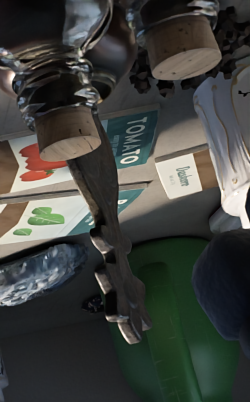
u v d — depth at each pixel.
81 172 0.302
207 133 0.510
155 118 0.531
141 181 0.639
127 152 0.571
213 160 0.510
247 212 0.171
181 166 0.619
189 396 0.713
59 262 0.715
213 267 0.177
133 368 0.784
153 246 0.779
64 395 1.035
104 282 0.294
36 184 0.585
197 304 0.775
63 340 1.052
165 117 0.542
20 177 0.567
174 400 0.714
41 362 1.041
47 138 0.246
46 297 0.890
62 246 0.718
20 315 0.936
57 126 0.245
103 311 0.953
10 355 1.037
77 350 1.052
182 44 0.213
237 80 0.489
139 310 0.306
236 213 0.518
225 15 0.426
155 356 0.720
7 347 1.039
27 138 0.514
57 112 0.247
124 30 0.314
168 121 0.549
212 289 0.178
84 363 1.049
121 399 1.044
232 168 0.489
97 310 0.942
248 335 0.172
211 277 0.178
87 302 0.940
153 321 0.728
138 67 0.447
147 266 0.773
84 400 1.037
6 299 0.735
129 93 0.499
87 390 1.041
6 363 1.034
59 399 1.032
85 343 1.056
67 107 0.247
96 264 0.819
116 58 0.315
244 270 0.173
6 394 1.024
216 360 0.775
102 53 0.310
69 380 1.040
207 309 0.179
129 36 0.316
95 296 0.933
